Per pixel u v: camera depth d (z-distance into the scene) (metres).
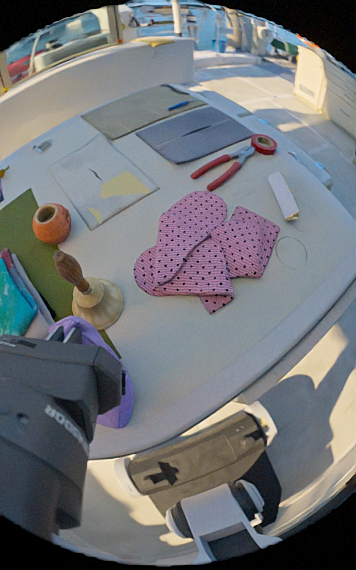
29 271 0.445
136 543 0.695
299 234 0.445
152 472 0.725
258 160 0.517
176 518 0.348
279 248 0.436
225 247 0.430
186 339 0.390
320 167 0.864
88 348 0.199
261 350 0.377
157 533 0.737
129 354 0.386
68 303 0.419
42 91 0.771
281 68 2.297
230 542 0.242
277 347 0.377
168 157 0.516
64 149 0.565
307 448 0.870
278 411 0.962
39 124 0.921
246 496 0.358
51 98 0.836
